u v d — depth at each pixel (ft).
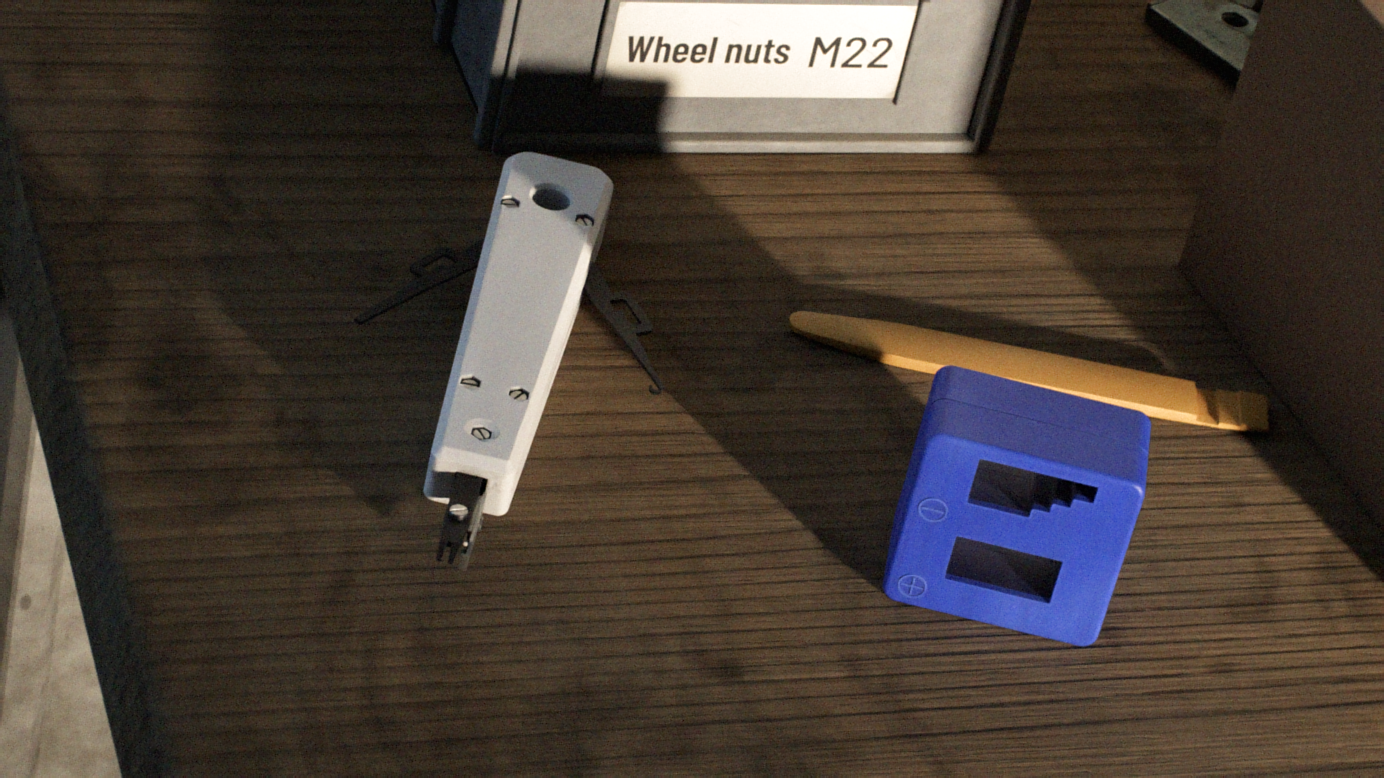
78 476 3.131
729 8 3.518
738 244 3.493
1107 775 3.021
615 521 3.153
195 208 3.382
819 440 3.288
